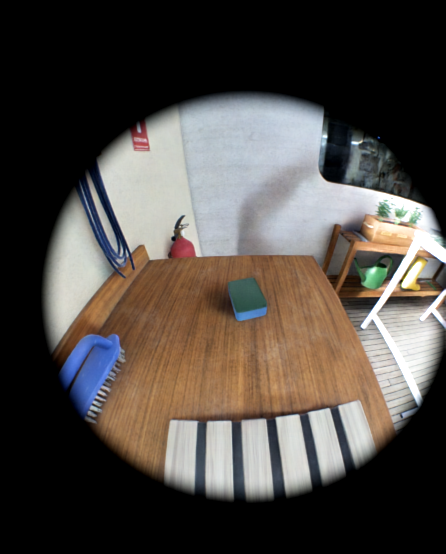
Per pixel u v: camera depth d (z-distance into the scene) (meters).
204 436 0.162
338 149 1.395
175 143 0.648
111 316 0.335
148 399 0.213
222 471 0.133
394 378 0.942
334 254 1.264
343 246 1.209
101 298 0.313
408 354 1.063
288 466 0.135
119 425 0.178
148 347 0.281
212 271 0.456
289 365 0.257
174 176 0.697
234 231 1.140
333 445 0.146
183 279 0.432
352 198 0.943
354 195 0.927
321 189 0.923
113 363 0.224
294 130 0.692
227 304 0.362
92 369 0.205
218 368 0.256
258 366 0.258
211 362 0.263
